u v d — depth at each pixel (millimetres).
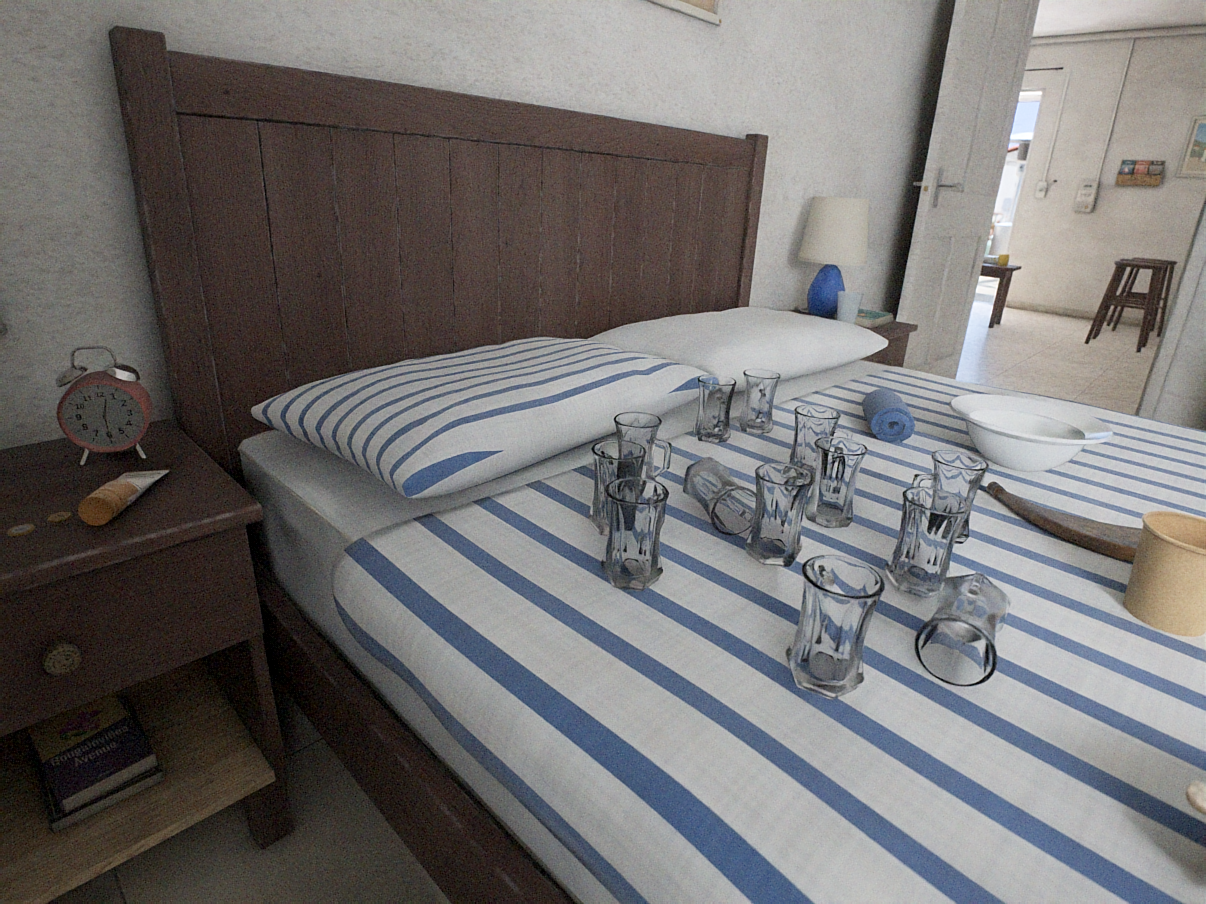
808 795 445
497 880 592
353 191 1113
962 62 2418
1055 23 5689
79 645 669
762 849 413
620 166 1538
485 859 600
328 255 1114
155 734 951
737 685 558
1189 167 5649
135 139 867
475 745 570
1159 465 1113
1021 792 463
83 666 676
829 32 2083
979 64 2560
